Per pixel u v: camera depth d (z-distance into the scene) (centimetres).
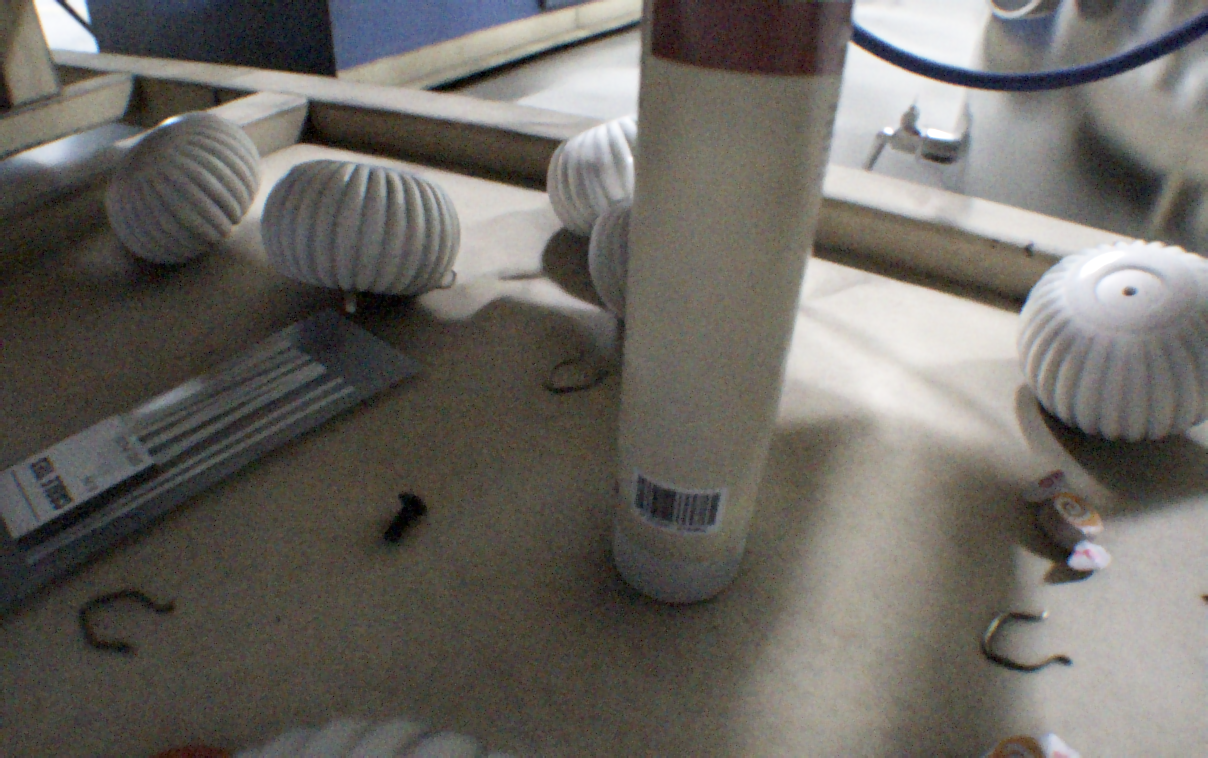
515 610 26.9
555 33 163.7
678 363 20.7
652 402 22.1
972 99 85.8
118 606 25.7
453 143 64.8
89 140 117.3
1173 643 25.1
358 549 29.0
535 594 27.5
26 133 72.7
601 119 63.9
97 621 25.0
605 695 24.1
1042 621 26.3
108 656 23.8
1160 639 25.3
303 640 25.2
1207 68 57.9
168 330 41.9
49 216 50.1
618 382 38.9
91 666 23.4
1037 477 33.2
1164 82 60.9
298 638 25.3
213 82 76.9
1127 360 31.0
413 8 120.5
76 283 46.6
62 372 38.0
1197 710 22.7
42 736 21.1
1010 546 29.6
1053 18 68.6
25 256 49.2
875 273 50.2
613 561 29.0
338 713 23.0
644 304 20.7
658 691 24.2
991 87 53.4
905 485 32.8
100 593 26.1
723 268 18.7
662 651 25.6
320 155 67.6
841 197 51.2
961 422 36.7
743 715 23.5
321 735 13.9
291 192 37.4
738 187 17.3
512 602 27.2
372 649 25.1
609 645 25.7
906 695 23.9
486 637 25.8
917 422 36.6
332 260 37.6
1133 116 64.2
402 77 123.9
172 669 23.7
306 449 33.8
